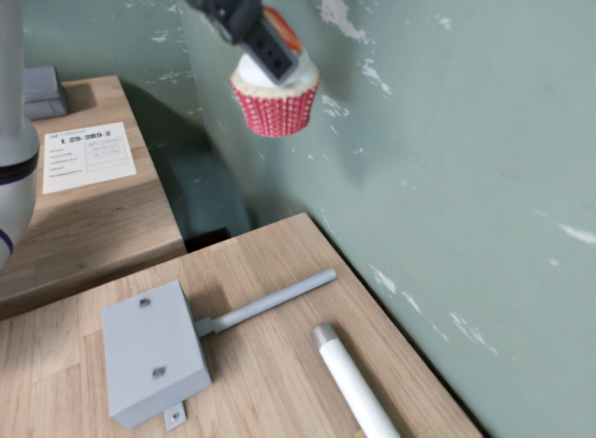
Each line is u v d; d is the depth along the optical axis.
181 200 1.342
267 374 0.352
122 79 0.968
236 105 0.727
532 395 0.272
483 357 0.303
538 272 0.229
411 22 0.252
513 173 0.220
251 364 0.359
